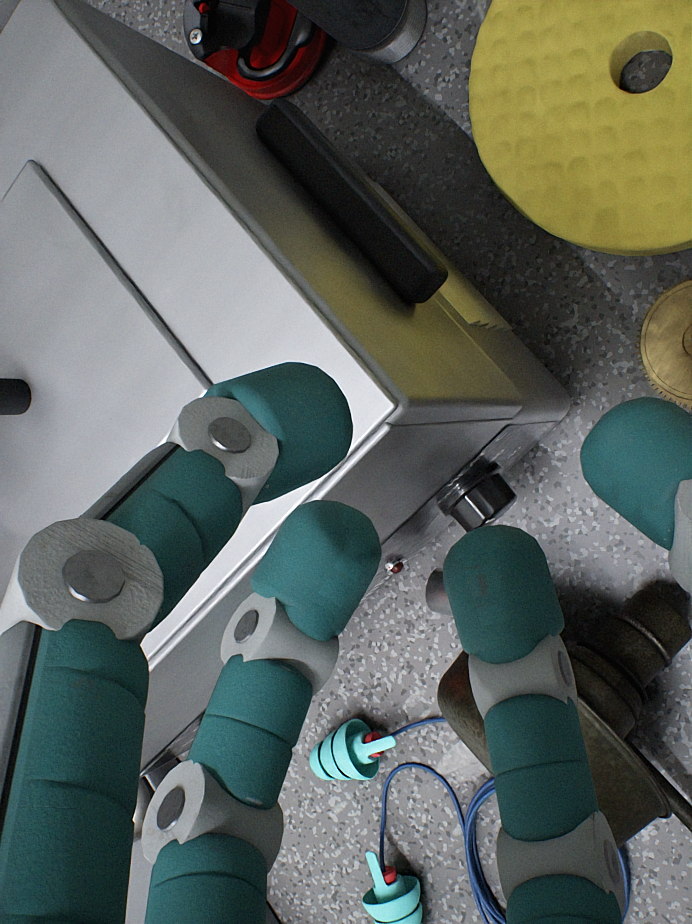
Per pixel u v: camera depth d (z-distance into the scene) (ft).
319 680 0.540
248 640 0.531
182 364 0.796
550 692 0.530
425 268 0.944
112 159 0.831
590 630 1.350
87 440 0.853
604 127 1.216
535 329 1.356
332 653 0.546
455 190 1.398
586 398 1.329
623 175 1.211
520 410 1.056
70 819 0.281
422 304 1.019
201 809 0.469
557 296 1.338
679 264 1.258
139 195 0.820
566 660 0.558
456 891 1.480
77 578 0.338
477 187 1.382
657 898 1.332
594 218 1.232
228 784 0.486
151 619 0.344
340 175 0.981
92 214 0.846
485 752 1.153
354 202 0.975
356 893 1.567
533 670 0.534
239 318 0.780
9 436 0.899
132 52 0.905
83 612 0.332
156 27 1.632
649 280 1.278
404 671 1.495
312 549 0.539
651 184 1.194
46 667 0.313
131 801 0.309
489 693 0.543
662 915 1.330
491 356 1.079
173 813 0.481
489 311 1.243
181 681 1.009
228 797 0.485
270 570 0.545
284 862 1.631
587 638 1.353
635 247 1.214
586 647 1.226
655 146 1.189
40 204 0.860
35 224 0.864
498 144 1.284
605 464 0.488
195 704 1.197
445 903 1.490
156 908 0.444
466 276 1.399
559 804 0.501
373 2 1.255
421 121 1.415
